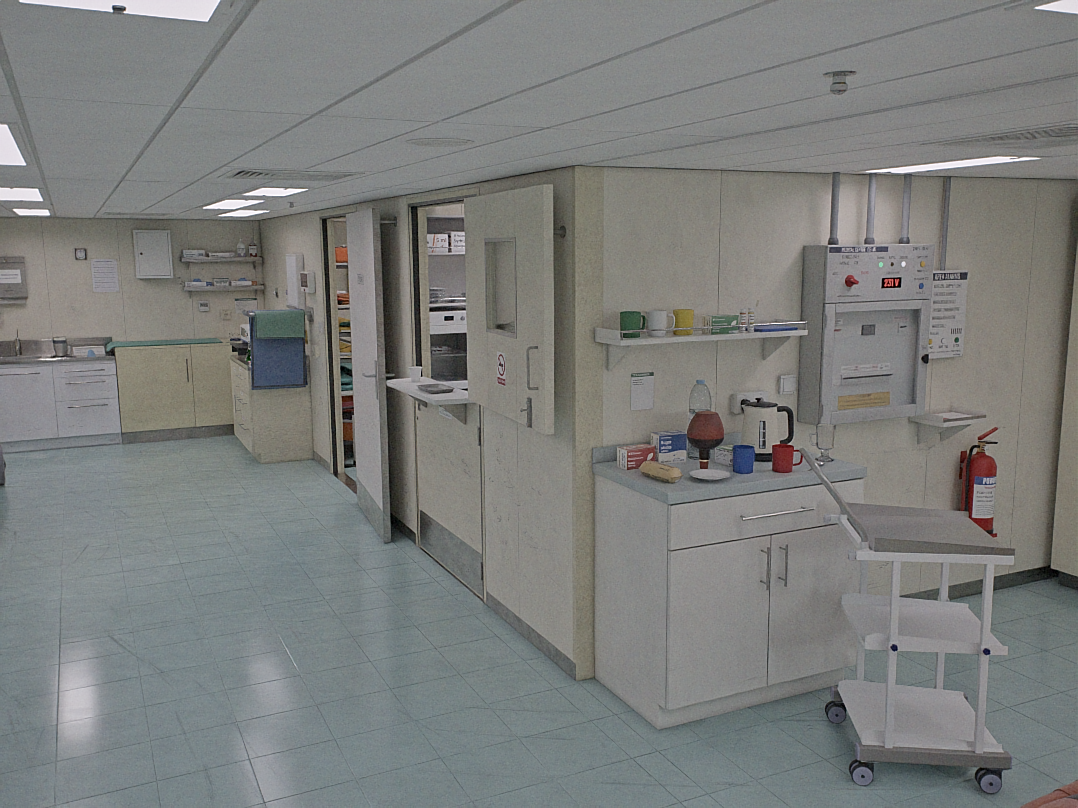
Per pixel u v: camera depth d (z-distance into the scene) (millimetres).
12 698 3841
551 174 3774
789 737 3468
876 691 3530
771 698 3740
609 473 3680
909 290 4202
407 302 5540
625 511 3612
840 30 1416
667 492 3331
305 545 5759
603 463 3790
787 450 3589
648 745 3415
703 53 1566
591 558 3866
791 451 3597
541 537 4120
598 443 3804
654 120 2365
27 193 5186
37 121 2366
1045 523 5039
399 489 5970
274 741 3469
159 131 2568
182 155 3170
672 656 3422
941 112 2296
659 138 2749
